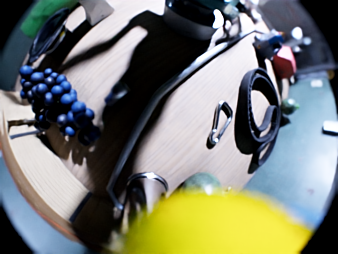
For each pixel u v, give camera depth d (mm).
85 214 97
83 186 151
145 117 138
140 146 159
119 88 110
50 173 87
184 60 145
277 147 210
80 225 68
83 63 114
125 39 121
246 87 146
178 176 181
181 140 168
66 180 117
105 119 142
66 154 135
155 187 143
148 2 101
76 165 143
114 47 121
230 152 194
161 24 123
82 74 119
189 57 145
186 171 182
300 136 118
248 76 144
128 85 140
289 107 168
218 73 158
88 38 102
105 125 144
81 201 115
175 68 146
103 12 78
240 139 194
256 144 214
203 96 161
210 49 147
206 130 173
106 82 132
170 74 147
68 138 132
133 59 133
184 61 146
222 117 174
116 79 134
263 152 235
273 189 134
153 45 132
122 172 162
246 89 146
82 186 149
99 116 140
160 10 113
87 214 101
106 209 142
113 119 145
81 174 148
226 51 152
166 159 170
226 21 135
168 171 175
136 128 138
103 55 120
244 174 228
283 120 231
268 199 127
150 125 156
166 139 164
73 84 118
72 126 94
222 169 199
